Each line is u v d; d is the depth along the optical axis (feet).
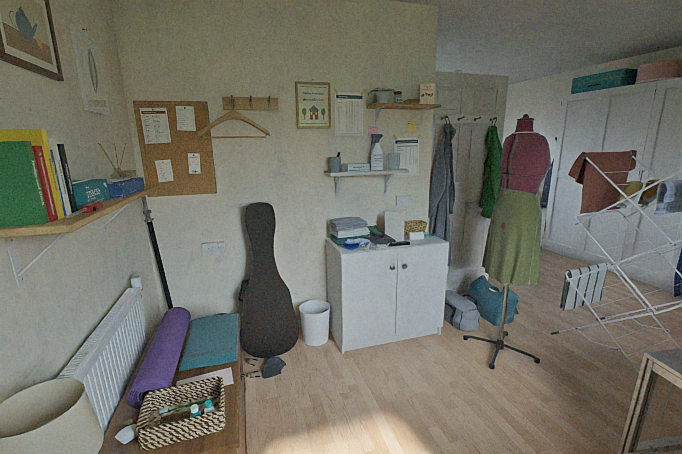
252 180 7.265
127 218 5.825
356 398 6.138
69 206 2.964
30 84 3.335
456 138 9.150
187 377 4.482
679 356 4.072
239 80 6.722
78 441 2.329
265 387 6.456
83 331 3.980
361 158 7.866
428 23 7.560
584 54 11.697
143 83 6.256
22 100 3.189
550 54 11.694
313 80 7.136
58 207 2.761
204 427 3.532
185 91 6.491
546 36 9.707
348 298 7.090
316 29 6.909
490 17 8.220
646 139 10.374
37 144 2.613
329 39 7.030
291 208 7.665
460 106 8.949
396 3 7.249
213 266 7.462
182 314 5.573
